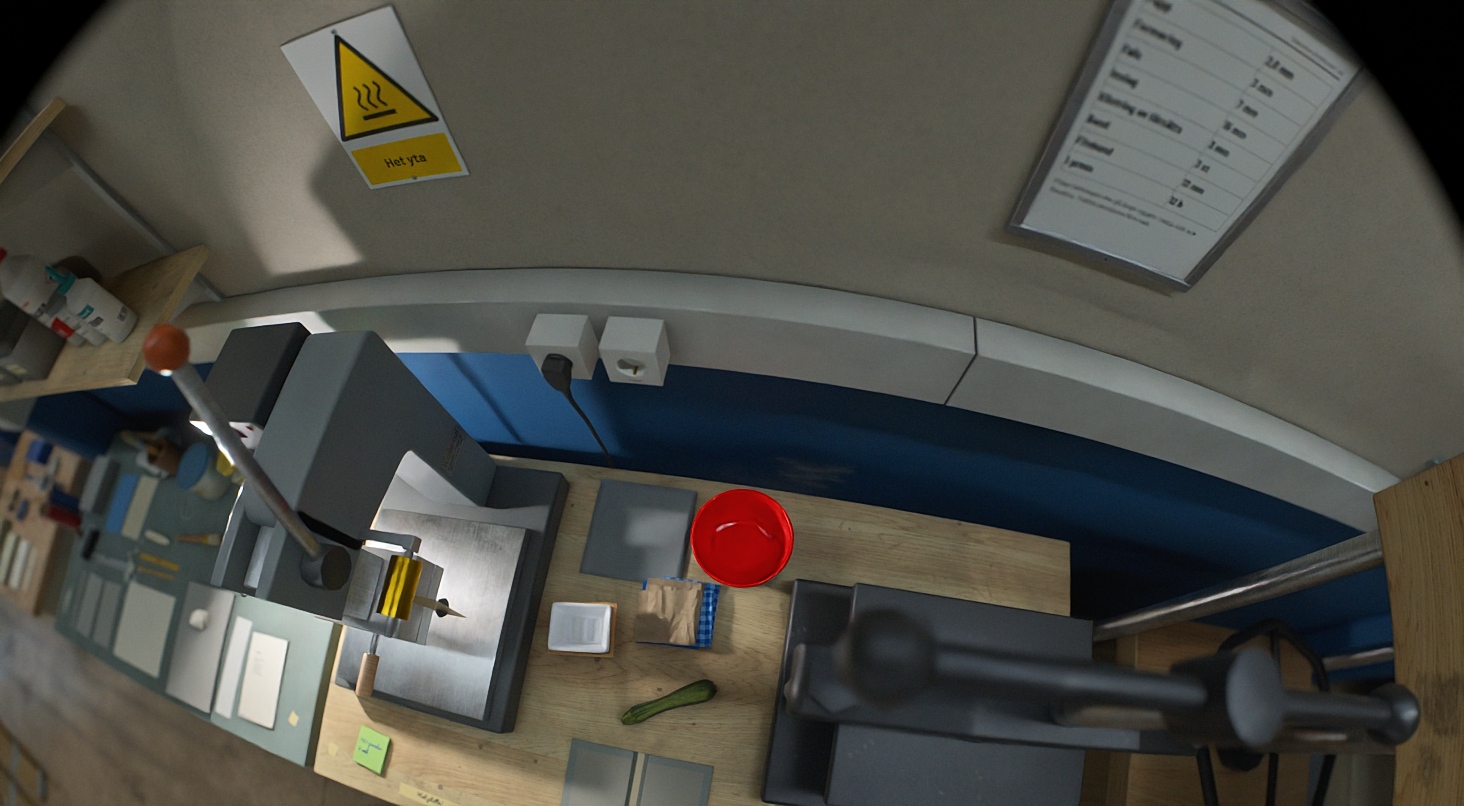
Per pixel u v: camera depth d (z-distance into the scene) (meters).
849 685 0.270
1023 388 0.592
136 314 0.506
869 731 0.658
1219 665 0.245
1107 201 0.362
